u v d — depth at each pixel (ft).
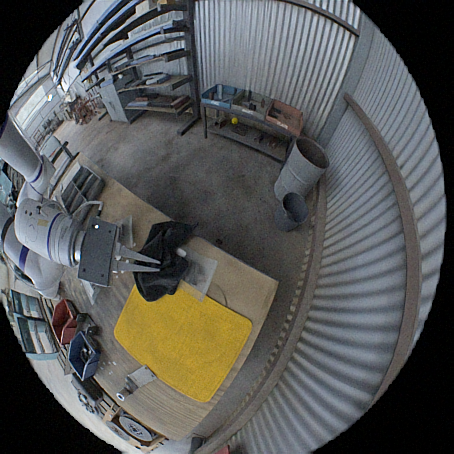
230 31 2.826
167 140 6.179
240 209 4.578
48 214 0.400
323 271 2.592
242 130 5.582
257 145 5.231
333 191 3.254
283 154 5.067
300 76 3.219
